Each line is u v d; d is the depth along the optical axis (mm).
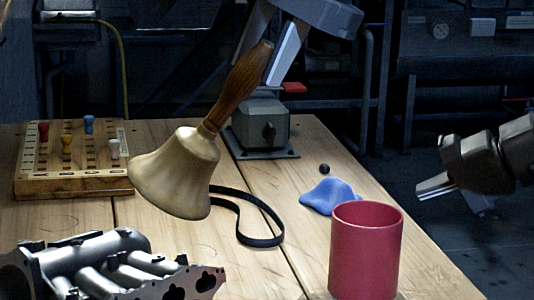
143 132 1535
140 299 858
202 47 4481
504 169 1100
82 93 4423
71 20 3298
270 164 1395
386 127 4535
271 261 1058
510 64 4083
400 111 4837
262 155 1421
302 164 1400
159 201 700
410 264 1062
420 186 1177
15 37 2358
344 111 4772
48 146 1348
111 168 1263
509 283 2877
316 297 974
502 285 2862
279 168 1378
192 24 3721
